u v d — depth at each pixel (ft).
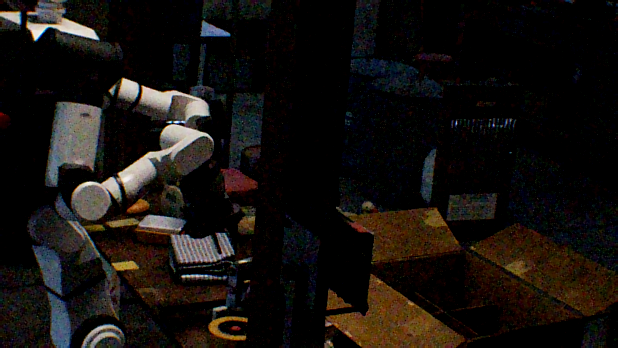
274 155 5.057
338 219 4.999
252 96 25.880
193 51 27.483
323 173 5.061
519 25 22.823
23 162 7.484
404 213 7.922
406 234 7.761
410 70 19.921
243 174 10.628
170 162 7.202
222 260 8.513
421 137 18.249
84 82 6.937
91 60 6.957
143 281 8.473
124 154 14.527
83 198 6.862
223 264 8.514
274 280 5.131
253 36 27.793
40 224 7.713
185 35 14.893
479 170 17.104
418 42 27.932
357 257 4.875
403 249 7.636
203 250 8.641
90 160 6.976
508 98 16.933
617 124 20.586
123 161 14.558
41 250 8.257
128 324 13.364
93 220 6.898
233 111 24.292
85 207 6.868
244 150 11.155
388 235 7.695
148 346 12.839
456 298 7.907
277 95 4.994
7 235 7.697
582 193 20.462
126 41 14.162
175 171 7.226
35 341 12.714
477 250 7.772
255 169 10.904
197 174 7.414
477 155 17.010
